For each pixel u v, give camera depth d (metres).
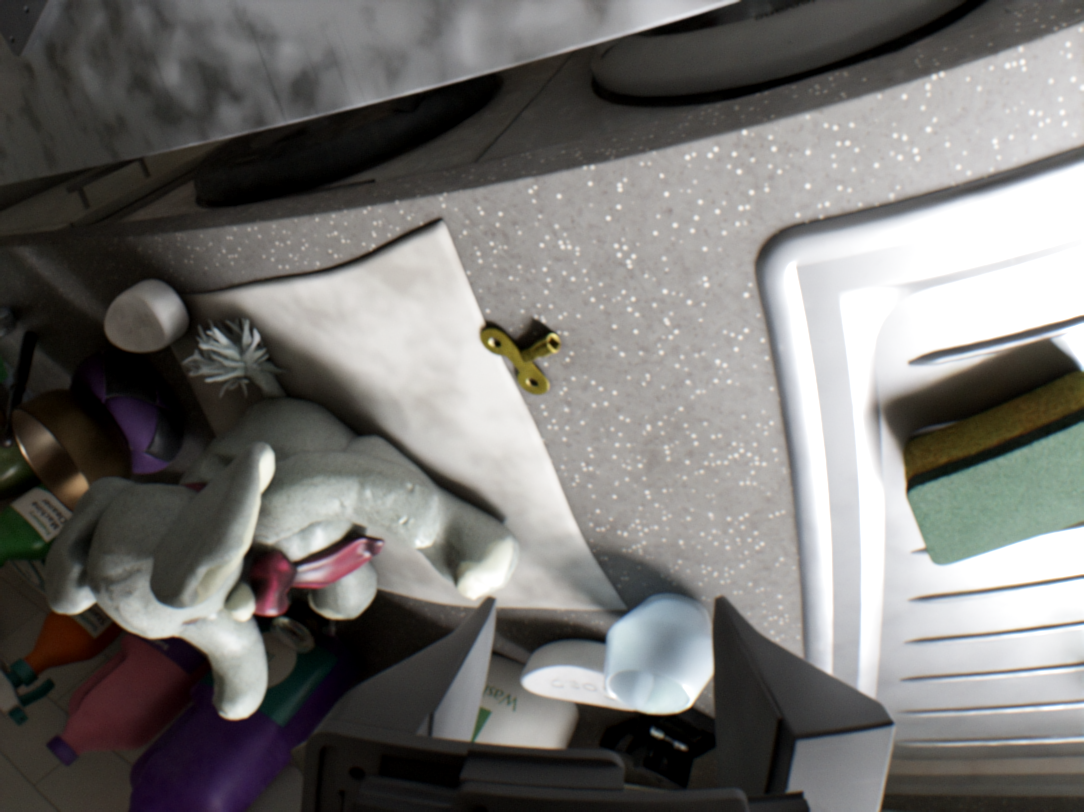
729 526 0.264
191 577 0.261
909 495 0.180
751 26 0.448
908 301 0.206
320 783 0.088
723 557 0.266
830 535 0.225
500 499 0.355
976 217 0.180
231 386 0.436
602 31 0.265
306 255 0.413
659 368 0.281
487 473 0.357
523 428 0.335
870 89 0.209
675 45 0.507
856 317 0.217
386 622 0.453
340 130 0.780
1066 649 0.128
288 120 0.383
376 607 0.455
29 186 1.535
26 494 0.678
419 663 0.117
